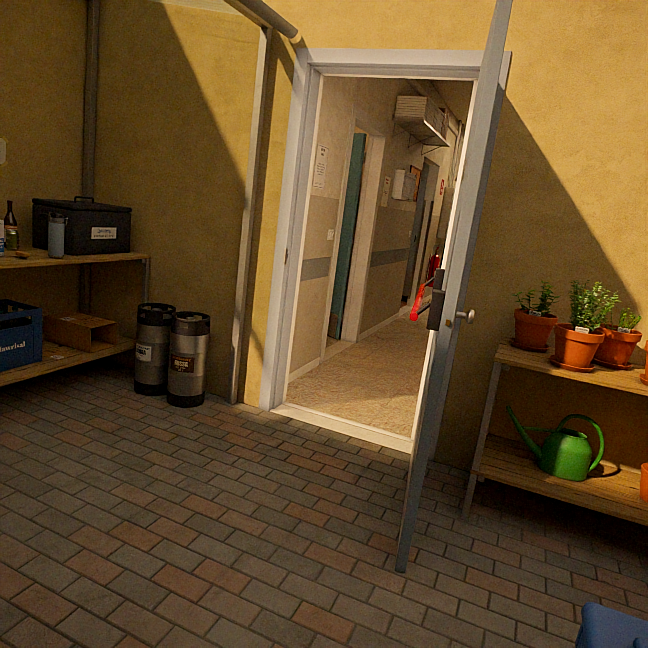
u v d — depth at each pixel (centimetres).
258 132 292.0
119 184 345.4
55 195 335.0
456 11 246.2
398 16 257.2
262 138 297.9
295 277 319.2
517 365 213.7
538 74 236.7
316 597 176.1
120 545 188.6
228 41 296.6
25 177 312.8
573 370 209.6
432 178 732.2
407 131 535.5
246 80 296.0
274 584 179.6
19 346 279.1
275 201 301.0
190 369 308.8
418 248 756.2
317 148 345.4
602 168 232.6
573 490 220.9
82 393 315.2
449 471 278.9
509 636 169.3
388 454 288.7
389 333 579.1
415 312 180.8
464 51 246.5
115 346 337.6
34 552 178.8
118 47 328.1
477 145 158.2
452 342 271.6
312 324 402.8
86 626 151.9
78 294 369.3
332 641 158.7
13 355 276.7
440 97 646.2
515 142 245.3
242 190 308.6
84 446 254.1
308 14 275.3
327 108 347.9
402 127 514.9
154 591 169.2
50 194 331.4
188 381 310.5
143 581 172.8
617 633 58.8
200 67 306.7
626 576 207.6
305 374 404.5
